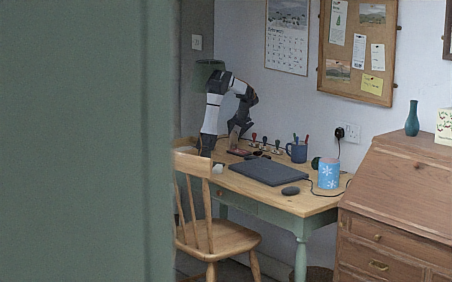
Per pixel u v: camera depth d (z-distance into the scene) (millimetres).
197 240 3476
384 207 3003
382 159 3131
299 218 3246
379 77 3453
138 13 364
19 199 342
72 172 359
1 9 316
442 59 3196
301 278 3320
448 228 2792
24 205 345
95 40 351
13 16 320
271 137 4062
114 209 380
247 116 4009
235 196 3545
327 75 3681
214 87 3716
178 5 4705
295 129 3921
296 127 3913
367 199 3070
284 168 3650
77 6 341
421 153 3037
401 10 3305
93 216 373
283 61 3889
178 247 3553
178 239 3598
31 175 344
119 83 366
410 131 3207
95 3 347
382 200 3026
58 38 338
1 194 335
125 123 373
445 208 2844
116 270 390
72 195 362
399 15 3318
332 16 3591
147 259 405
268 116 4050
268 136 4078
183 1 4395
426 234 2833
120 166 377
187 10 4383
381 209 3006
